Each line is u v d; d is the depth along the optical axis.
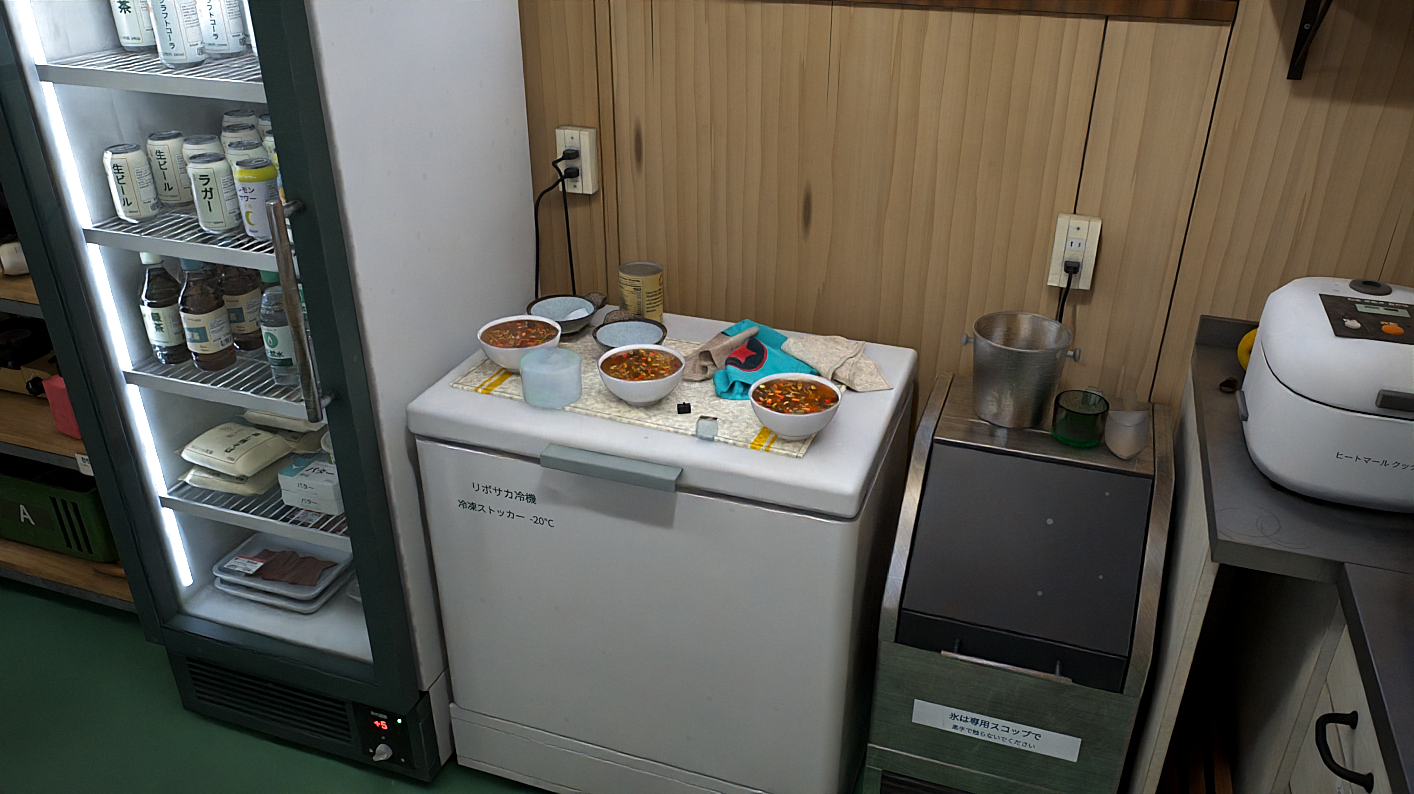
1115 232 1.798
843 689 1.699
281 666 1.998
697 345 1.909
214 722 2.250
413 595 1.897
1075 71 1.707
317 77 1.470
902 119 1.832
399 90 1.627
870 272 1.975
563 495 1.689
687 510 1.620
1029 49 1.715
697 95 1.934
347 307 1.591
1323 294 1.440
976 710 1.698
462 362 1.856
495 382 1.776
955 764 1.763
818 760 1.762
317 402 1.586
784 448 1.589
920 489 1.710
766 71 1.873
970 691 1.685
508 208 1.997
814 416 1.550
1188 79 1.659
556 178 2.106
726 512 1.597
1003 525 1.656
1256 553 1.304
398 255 1.692
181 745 2.193
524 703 1.945
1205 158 1.701
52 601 2.601
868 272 1.977
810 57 1.837
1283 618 1.586
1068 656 1.590
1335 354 1.300
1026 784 1.733
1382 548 1.295
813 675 1.683
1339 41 1.571
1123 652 1.559
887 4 1.757
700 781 1.881
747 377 1.767
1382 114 1.594
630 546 1.690
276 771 2.133
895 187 1.888
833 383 1.633
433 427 1.711
